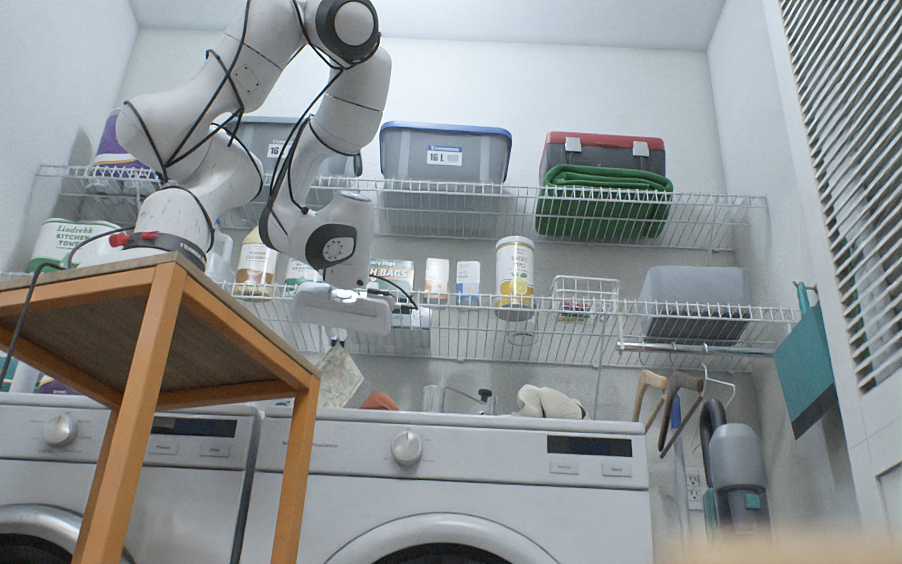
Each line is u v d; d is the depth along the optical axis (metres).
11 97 2.259
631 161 2.525
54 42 2.477
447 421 1.526
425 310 2.344
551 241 2.641
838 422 1.870
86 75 2.692
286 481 1.233
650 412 2.376
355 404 2.381
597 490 1.468
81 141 2.678
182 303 1.068
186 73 2.988
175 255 1.033
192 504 1.450
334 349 1.703
